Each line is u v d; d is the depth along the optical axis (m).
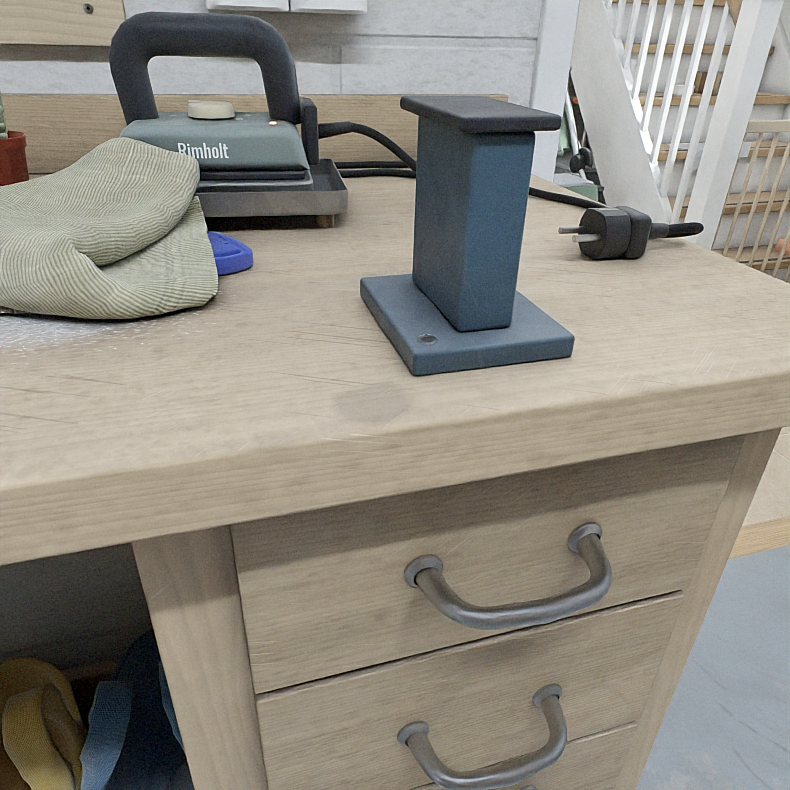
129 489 0.220
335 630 0.329
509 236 0.269
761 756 1.020
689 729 1.056
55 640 0.934
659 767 1.000
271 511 0.244
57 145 0.604
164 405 0.250
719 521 0.406
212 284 0.334
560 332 0.291
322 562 0.302
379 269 0.397
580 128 4.467
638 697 0.464
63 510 0.217
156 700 0.871
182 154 0.424
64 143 0.605
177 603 0.306
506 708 0.418
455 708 0.400
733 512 0.405
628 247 0.418
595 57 2.810
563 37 0.701
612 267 0.411
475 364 0.280
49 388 0.260
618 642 0.417
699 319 0.339
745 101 2.114
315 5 0.587
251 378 0.271
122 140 0.423
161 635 0.314
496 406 0.256
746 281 0.393
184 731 0.355
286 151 0.451
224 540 0.295
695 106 2.807
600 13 2.740
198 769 0.377
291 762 0.377
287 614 0.312
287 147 0.450
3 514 0.211
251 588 0.297
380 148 0.693
